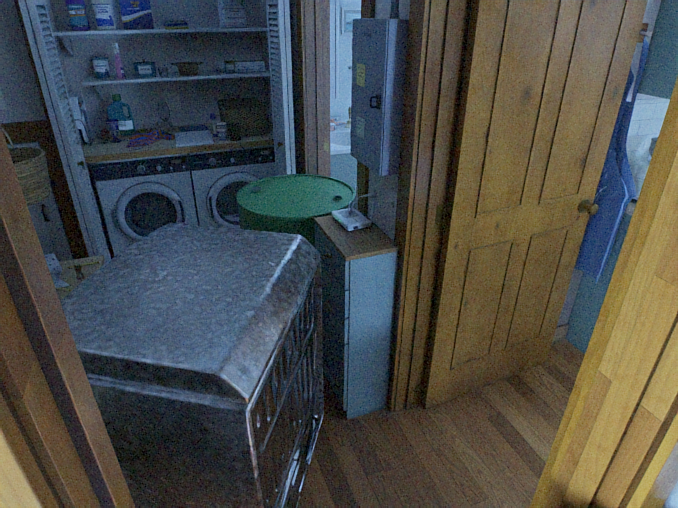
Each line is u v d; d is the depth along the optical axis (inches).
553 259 80.12
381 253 67.43
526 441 77.84
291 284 55.17
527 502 67.84
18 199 11.67
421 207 64.39
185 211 124.87
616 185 77.85
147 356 41.09
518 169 66.55
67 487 12.73
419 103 57.11
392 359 78.40
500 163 64.48
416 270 69.47
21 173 61.13
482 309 77.67
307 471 68.47
